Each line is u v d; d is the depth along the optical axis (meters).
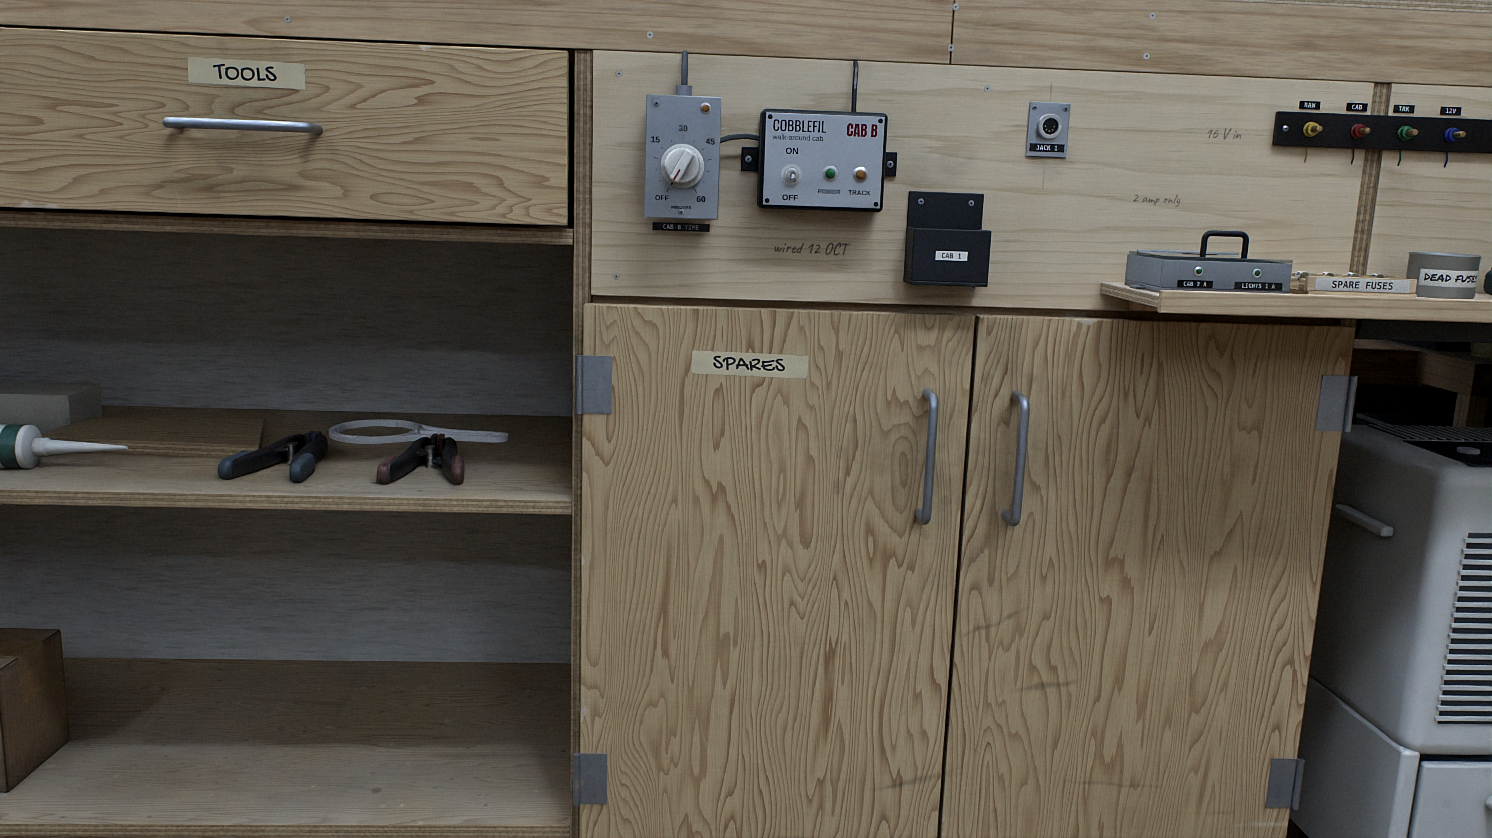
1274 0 1.166
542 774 1.419
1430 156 1.205
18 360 1.621
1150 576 1.263
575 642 1.265
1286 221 1.211
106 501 1.210
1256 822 1.328
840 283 1.199
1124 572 1.261
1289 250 1.217
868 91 1.163
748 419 1.206
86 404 1.484
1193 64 1.174
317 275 1.620
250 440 1.387
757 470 1.217
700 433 1.206
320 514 1.686
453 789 1.377
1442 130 1.193
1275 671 1.293
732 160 1.169
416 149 1.136
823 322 1.190
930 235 1.151
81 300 1.610
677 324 1.183
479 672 1.705
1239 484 1.248
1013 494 1.198
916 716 1.281
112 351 1.626
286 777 1.391
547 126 1.138
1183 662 1.285
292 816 1.308
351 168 1.137
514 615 1.731
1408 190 1.211
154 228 1.157
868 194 1.144
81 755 1.426
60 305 1.610
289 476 1.293
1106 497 1.243
